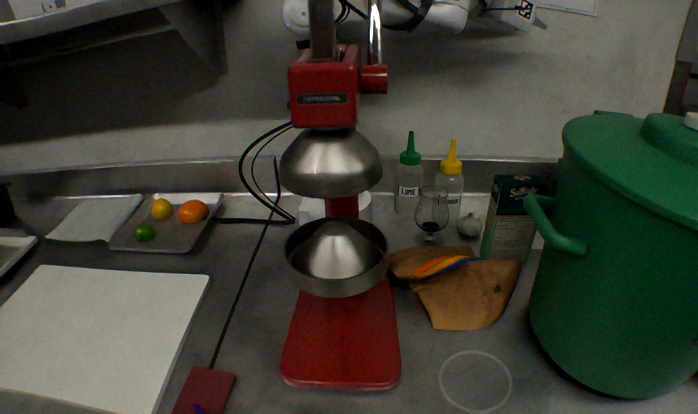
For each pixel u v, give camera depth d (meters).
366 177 0.350
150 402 0.430
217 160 0.888
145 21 0.718
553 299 0.459
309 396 0.468
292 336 0.525
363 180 0.348
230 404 0.452
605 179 0.329
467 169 0.872
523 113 0.814
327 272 0.409
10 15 0.545
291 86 0.311
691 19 0.634
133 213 0.876
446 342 0.540
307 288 0.404
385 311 0.565
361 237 0.440
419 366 0.505
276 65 0.782
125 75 0.790
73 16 0.461
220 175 0.908
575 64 0.737
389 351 0.500
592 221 0.365
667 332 0.323
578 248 0.372
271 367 0.507
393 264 0.620
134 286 0.628
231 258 0.721
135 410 0.416
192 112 0.845
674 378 0.363
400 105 0.823
